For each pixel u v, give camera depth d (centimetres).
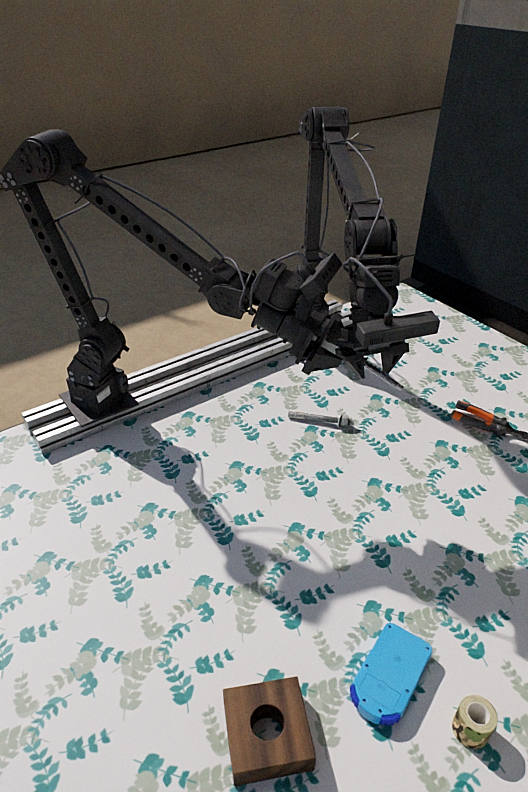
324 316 104.1
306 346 99.3
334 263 98.7
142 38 539.0
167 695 86.4
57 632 94.2
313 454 127.3
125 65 542.1
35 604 98.2
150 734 82.1
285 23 614.1
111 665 89.9
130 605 98.1
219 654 91.4
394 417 137.4
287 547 107.7
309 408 140.0
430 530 110.9
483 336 166.1
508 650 92.1
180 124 602.1
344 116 118.3
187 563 104.8
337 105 706.5
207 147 633.1
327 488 119.4
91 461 125.3
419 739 81.7
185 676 88.6
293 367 153.5
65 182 102.2
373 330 86.9
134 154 589.5
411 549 107.4
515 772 78.5
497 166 314.6
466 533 110.4
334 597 99.5
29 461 125.2
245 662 90.4
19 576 102.5
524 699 86.1
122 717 83.9
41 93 513.0
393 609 97.7
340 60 676.9
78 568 103.8
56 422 129.3
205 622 95.7
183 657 91.0
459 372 152.1
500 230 326.7
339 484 120.3
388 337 88.0
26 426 132.3
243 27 589.7
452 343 163.1
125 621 95.8
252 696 82.2
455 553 106.8
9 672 89.0
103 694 86.4
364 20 668.8
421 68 755.2
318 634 94.1
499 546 108.1
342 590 100.5
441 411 139.3
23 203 108.1
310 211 139.4
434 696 86.4
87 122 547.7
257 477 121.8
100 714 84.2
